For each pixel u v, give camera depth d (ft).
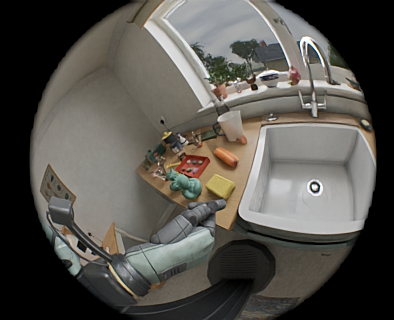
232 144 1.541
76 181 1.759
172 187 1.323
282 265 1.258
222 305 0.330
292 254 1.328
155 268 0.194
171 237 0.312
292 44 0.506
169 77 1.969
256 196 0.972
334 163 0.803
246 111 1.771
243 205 0.823
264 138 1.254
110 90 2.444
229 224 0.764
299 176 1.222
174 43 1.432
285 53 0.778
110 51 1.167
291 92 1.035
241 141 1.366
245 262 1.516
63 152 1.283
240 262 1.571
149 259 0.211
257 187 0.967
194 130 2.977
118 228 2.749
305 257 0.956
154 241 0.292
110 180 2.893
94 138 2.347
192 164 1.703
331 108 0.610
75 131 1.656
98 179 2.515
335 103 0.487
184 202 1.206
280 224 0.532
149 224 4.019
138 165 3.788
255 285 0.901
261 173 1.079
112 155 2.960
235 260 1.667
